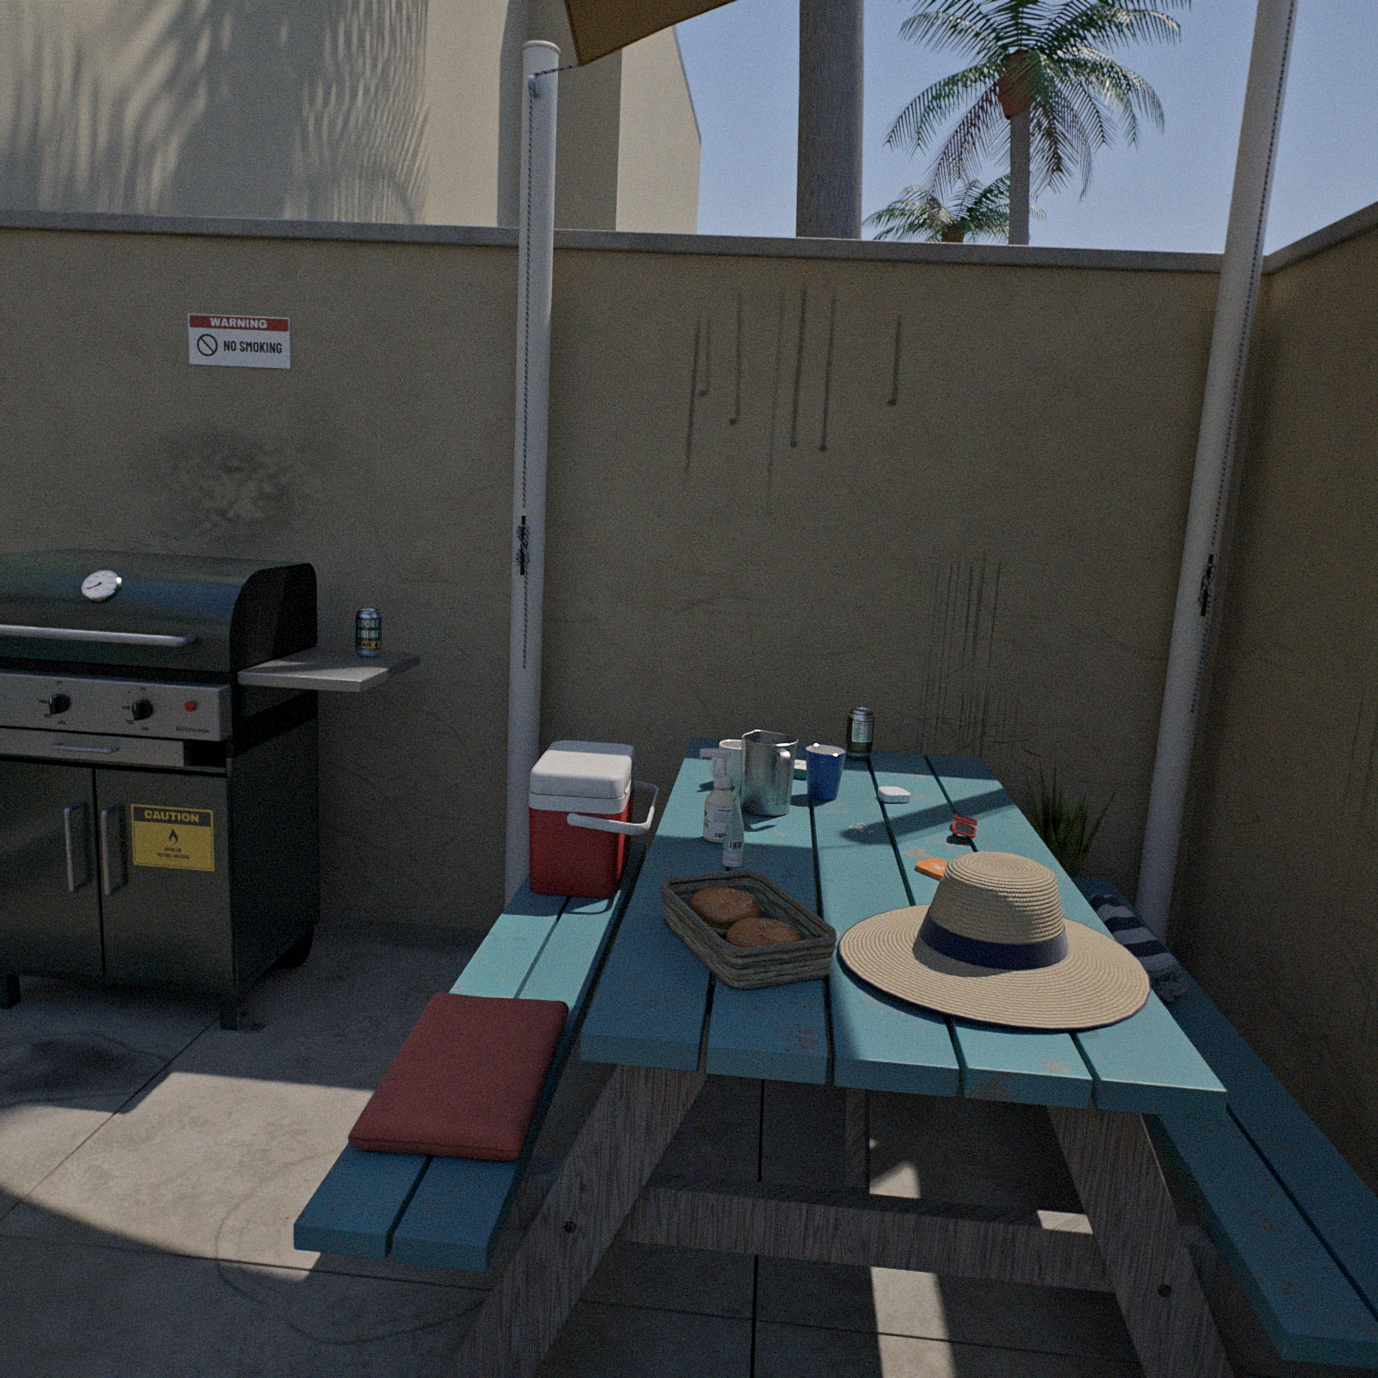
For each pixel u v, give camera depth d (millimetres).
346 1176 1448
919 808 2260
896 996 1377
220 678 2510
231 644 2495
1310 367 2569
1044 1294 1927
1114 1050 1295
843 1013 1352
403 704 3237
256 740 2648
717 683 3143
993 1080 1237
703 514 3060
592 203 9159
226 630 2483
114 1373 1657
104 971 2649
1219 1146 1624
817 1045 1270
